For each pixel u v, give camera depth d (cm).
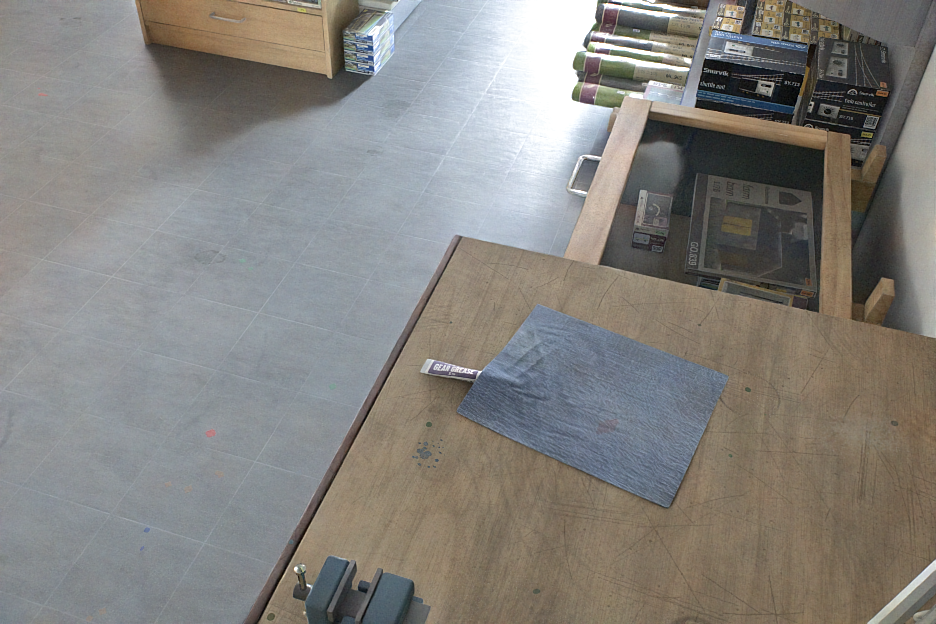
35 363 223.4
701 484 95.2
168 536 187.7
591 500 93.3
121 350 227.5
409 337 110.8
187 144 299.5
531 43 362.0
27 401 214.1
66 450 203.6
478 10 383.9
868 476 96.7
